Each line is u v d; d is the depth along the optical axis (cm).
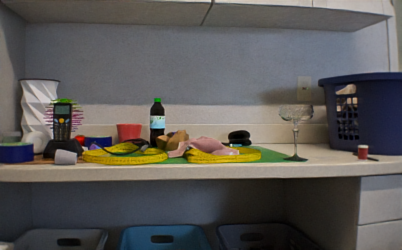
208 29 150.8
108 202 148.4
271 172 91.1
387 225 97.2
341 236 105.0
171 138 117.9
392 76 102.6
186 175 88.9
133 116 148.6
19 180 84.9
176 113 150.4
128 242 133.3
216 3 119.6
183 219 151.8
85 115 146.6
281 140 153.3
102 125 145.6
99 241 131.6
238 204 154.0
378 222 97.9
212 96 151.7
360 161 96.7
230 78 152.3
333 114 127.0
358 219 96.2
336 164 92.9
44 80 127.8
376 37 158.8
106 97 147.3
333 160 99.5
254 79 153.4
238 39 152.2
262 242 138.7
